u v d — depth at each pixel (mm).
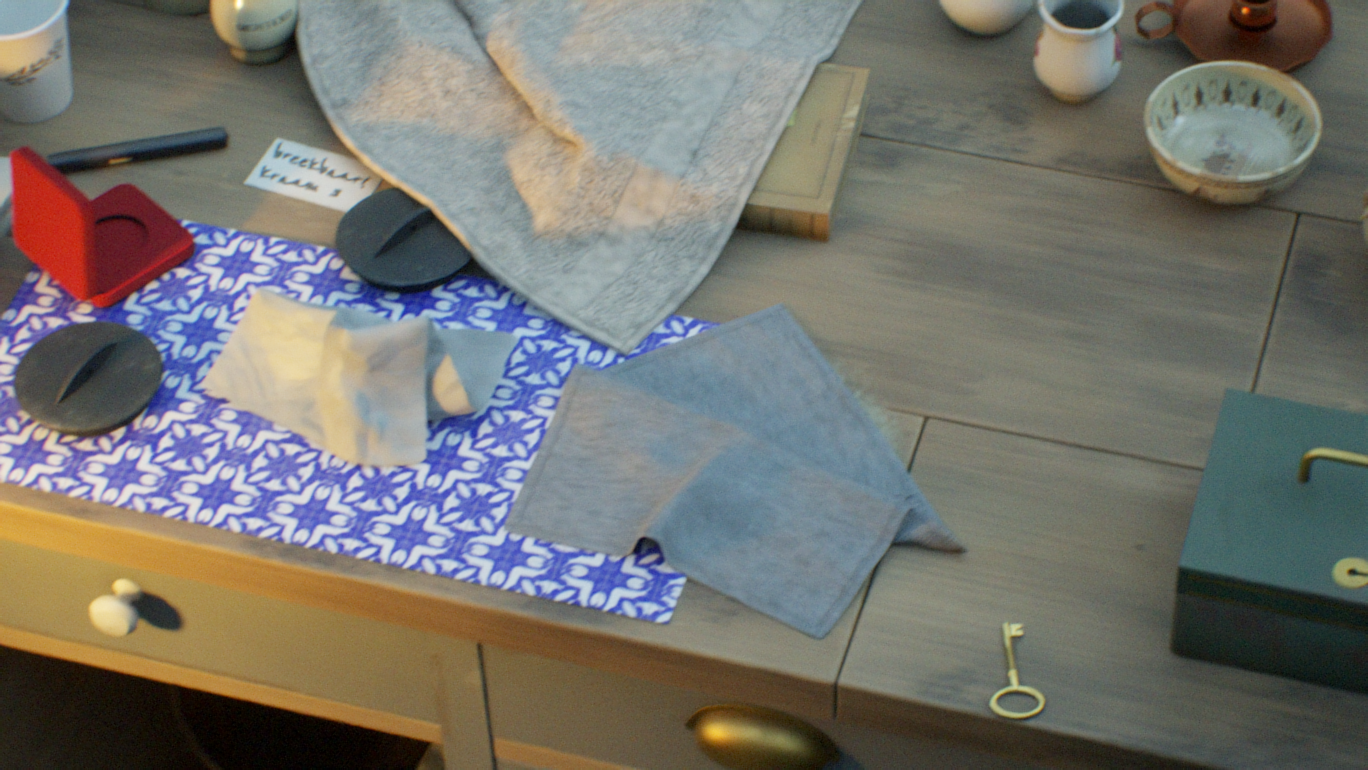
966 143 2366
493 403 2213
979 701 2034
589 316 2257
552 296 2268
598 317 2256
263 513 2156
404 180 2329
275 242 2323
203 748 2635
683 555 2116
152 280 2297
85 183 2372
